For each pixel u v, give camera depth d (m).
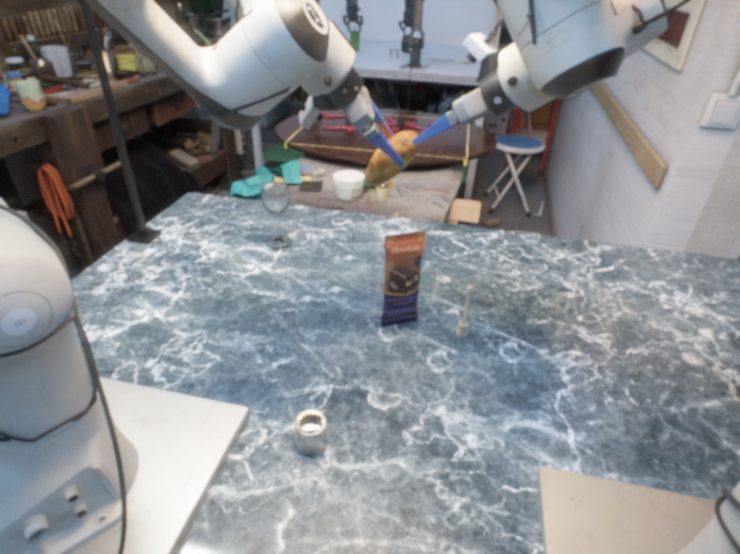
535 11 0.471
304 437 0.649
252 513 0.598
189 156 3.001
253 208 1.335
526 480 0.646
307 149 1.818
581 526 0.578
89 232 2.155
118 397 0.731
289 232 1.221
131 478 0.609
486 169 3.914
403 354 0.849
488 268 1.098
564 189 2.870
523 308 0.973
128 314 0.926
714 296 1.025
